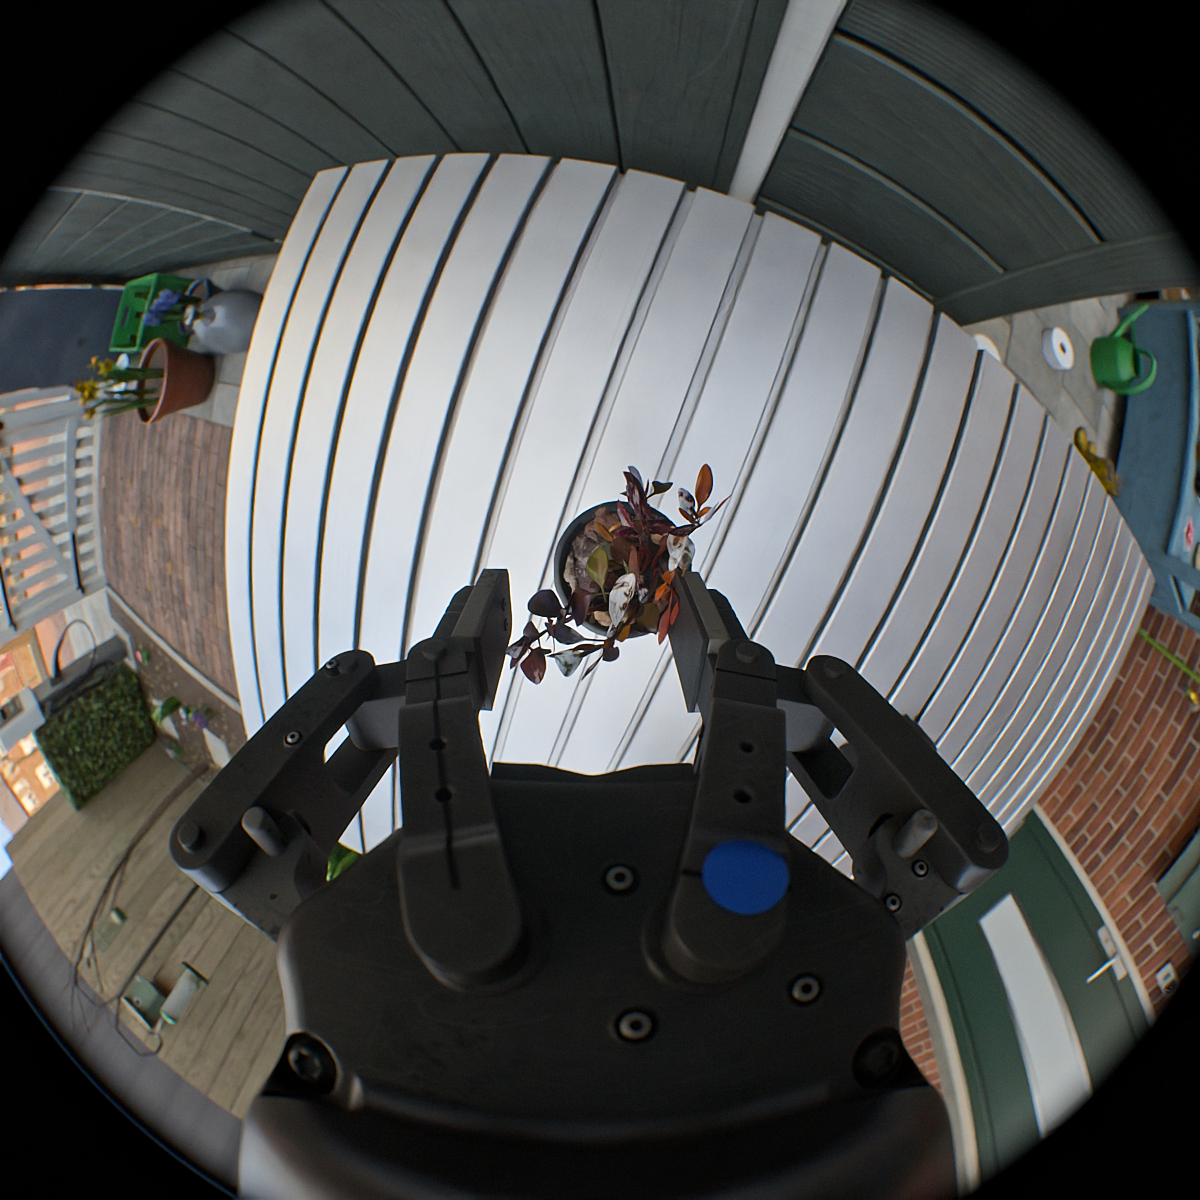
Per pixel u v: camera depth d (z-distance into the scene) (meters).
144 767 1.609
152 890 1.037
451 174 0.210
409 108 0.190
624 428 0.286
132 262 0.438
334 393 0.291
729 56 0.094
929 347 0.230
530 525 0.319
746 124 0.171
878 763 0.060
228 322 0.696
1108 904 0.367
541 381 0.279
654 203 0.215
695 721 0.365
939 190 0.136
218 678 1.435
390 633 0.368
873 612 0.311
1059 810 0.831
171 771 1.755
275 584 0.367
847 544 0.295
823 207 0.254
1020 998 0.509
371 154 0.282
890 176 0.157
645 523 0.120
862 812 0.063
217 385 0.944
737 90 0.131
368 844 0.515
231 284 0.795
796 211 0.289
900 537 0.286
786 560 0.318
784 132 0.167
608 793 0.057
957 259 0.204
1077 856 0.634
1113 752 0.658
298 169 0.280
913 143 0.104
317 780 0.061
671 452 0.299
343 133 0.215
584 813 0.054
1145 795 0.424
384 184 0.211
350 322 0.267
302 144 0.213
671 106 0.174
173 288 0.645
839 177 0.196
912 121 0.083
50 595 0.914
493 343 0.270
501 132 0.252
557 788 0.058
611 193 0.223
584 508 0.310
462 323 0.265
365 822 0.492
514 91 0.175
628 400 0.278
